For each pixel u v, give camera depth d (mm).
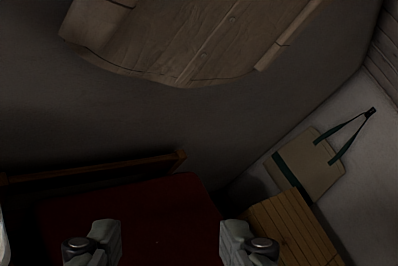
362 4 884
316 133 1551
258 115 1228
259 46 644
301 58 994
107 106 694
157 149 1018
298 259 1095
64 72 540
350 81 1453
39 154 701
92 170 804
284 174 1678
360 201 1448
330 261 1203
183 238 769
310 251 1167
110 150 866
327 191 1564
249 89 993
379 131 1374
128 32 437
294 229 1196
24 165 702
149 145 965
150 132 899
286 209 1248
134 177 1115
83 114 671
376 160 1390
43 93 552
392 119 1328
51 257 552
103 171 836
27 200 848
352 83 1447
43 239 566
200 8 469
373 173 1402
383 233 1369
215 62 606
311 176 1579
